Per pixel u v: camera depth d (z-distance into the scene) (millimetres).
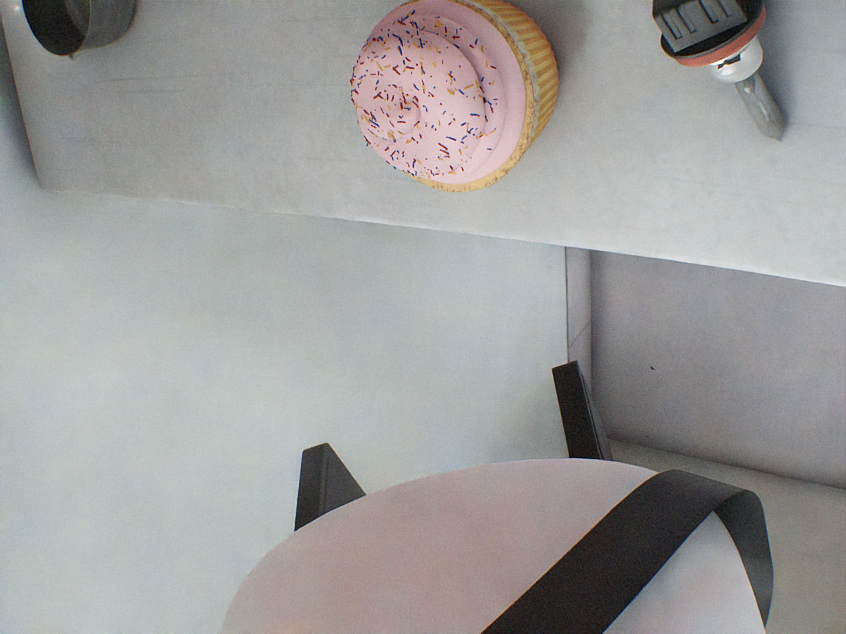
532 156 277
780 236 244
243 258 619
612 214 272
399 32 224
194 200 375
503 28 228
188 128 356
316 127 319
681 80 239
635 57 243
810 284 1129
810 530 1171
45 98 401
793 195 236
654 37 237
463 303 949
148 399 556
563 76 258
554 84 255
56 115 402
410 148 240
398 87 229
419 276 853
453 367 953
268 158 339
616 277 1296
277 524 707
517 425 1155
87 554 524
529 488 93
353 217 331
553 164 275
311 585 92
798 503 1229
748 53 204
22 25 386
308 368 713
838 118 218
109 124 383
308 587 92
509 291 1057
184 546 608
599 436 116
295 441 713
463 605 81
